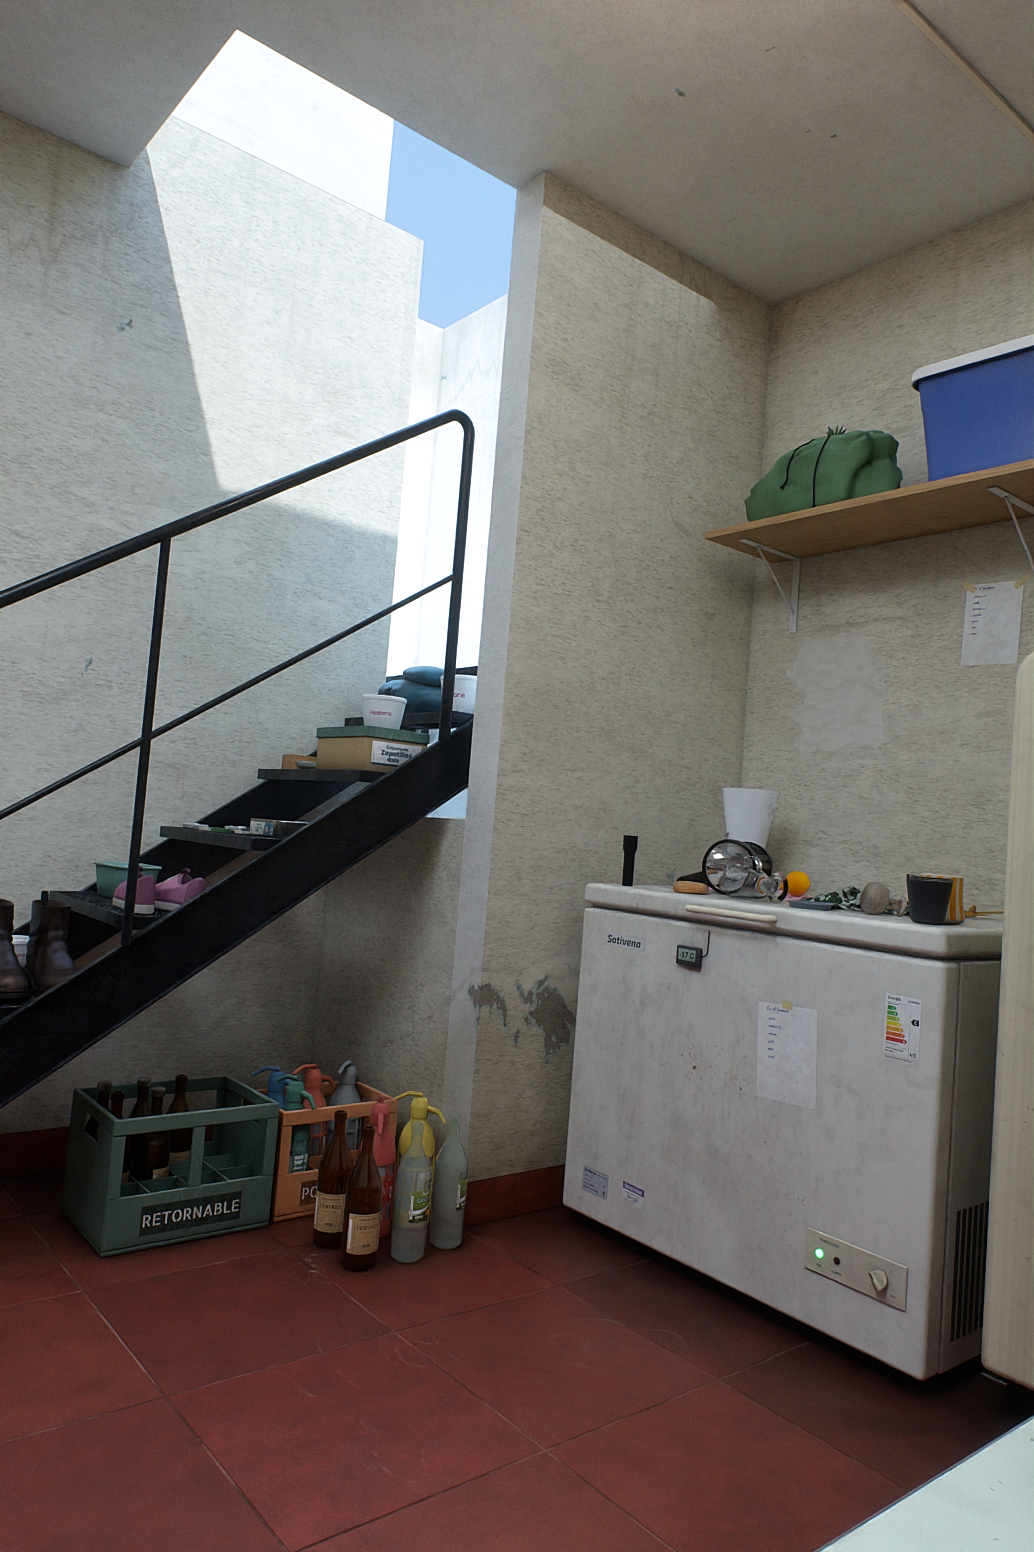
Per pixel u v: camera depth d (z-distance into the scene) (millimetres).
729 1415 1828
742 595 3246
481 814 2680
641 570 2967
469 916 2677
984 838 2632
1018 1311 1849
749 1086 2274
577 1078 2688
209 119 3015
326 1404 1763
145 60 2449
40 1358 1837
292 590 3185
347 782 3251
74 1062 2792
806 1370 2007
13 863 2695
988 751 2646
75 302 2786
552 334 2755
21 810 2707
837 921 2141
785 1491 1623
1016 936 1916
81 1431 1635
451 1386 1851
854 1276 2035
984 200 2721
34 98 2614
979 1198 2043
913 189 2699
